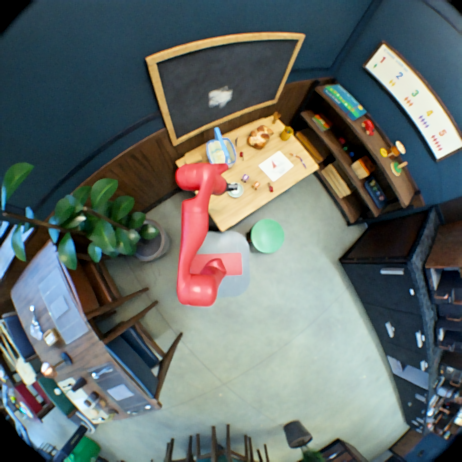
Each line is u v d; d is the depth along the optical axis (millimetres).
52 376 310
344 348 1464
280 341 1409
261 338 1394
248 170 1091
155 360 849
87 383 491
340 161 1320
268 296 1475
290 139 1187
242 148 1116
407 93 626
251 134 1082
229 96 796
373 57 640
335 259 1625
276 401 1262
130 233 776
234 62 582
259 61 636
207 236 1203
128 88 434
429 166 787
